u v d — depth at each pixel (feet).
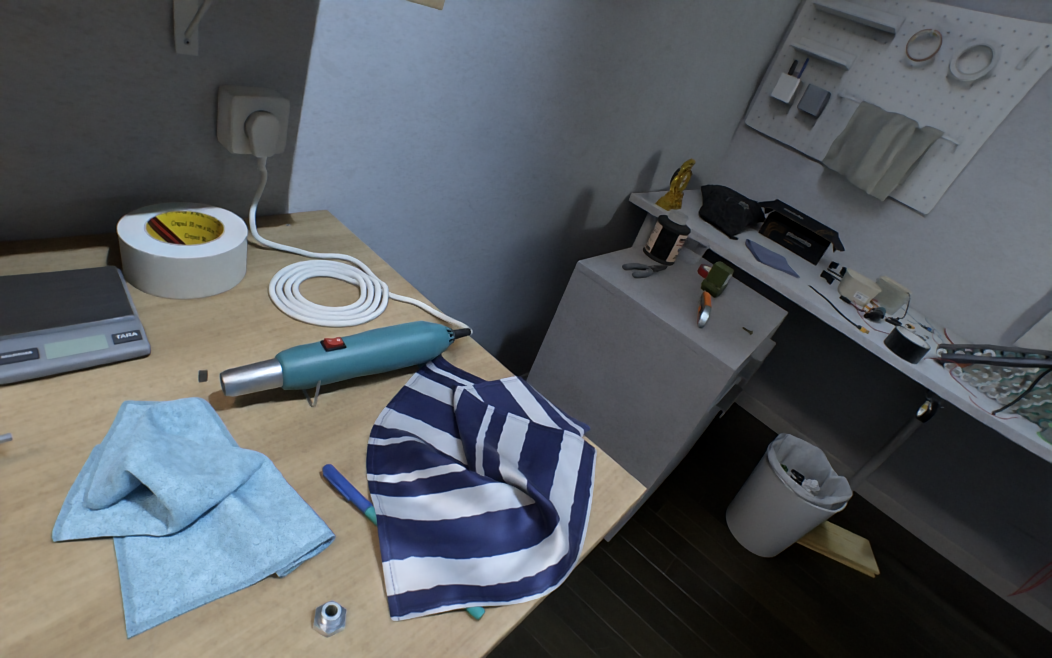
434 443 1.436
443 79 2.472
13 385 1.113
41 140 1.431
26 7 1.270
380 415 1.456
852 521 5.648
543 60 2.913
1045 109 4.299
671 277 3.901
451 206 3.108
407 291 2.044
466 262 3.576
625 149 4.307
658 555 4.397
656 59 3.807
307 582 1.000
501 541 1.241
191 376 1.324
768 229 5.377
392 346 1.500
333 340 1.395
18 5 1.260
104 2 1.361
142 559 0.911
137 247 1.438
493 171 3.204
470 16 2.348
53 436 1.048
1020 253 4.621
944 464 5.458
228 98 1.679
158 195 1.775
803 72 5.419
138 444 0.965
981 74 4.359
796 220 5.017
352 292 1.912
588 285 3.539
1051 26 4.140
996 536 5.285
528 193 3.636
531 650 3.347
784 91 5.415
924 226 5.083
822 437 6.342
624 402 3.579
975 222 4.787
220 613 0.891
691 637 3.796
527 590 1.152
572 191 4.073
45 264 1.464
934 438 5.470
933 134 4.597
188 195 1.863
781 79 5.400
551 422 1.673
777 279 4.215
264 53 1.766
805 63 5.307
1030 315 4.680
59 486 0.970
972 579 5.469
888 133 4.821
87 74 1.421
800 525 4.364
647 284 3.619
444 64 2.418
